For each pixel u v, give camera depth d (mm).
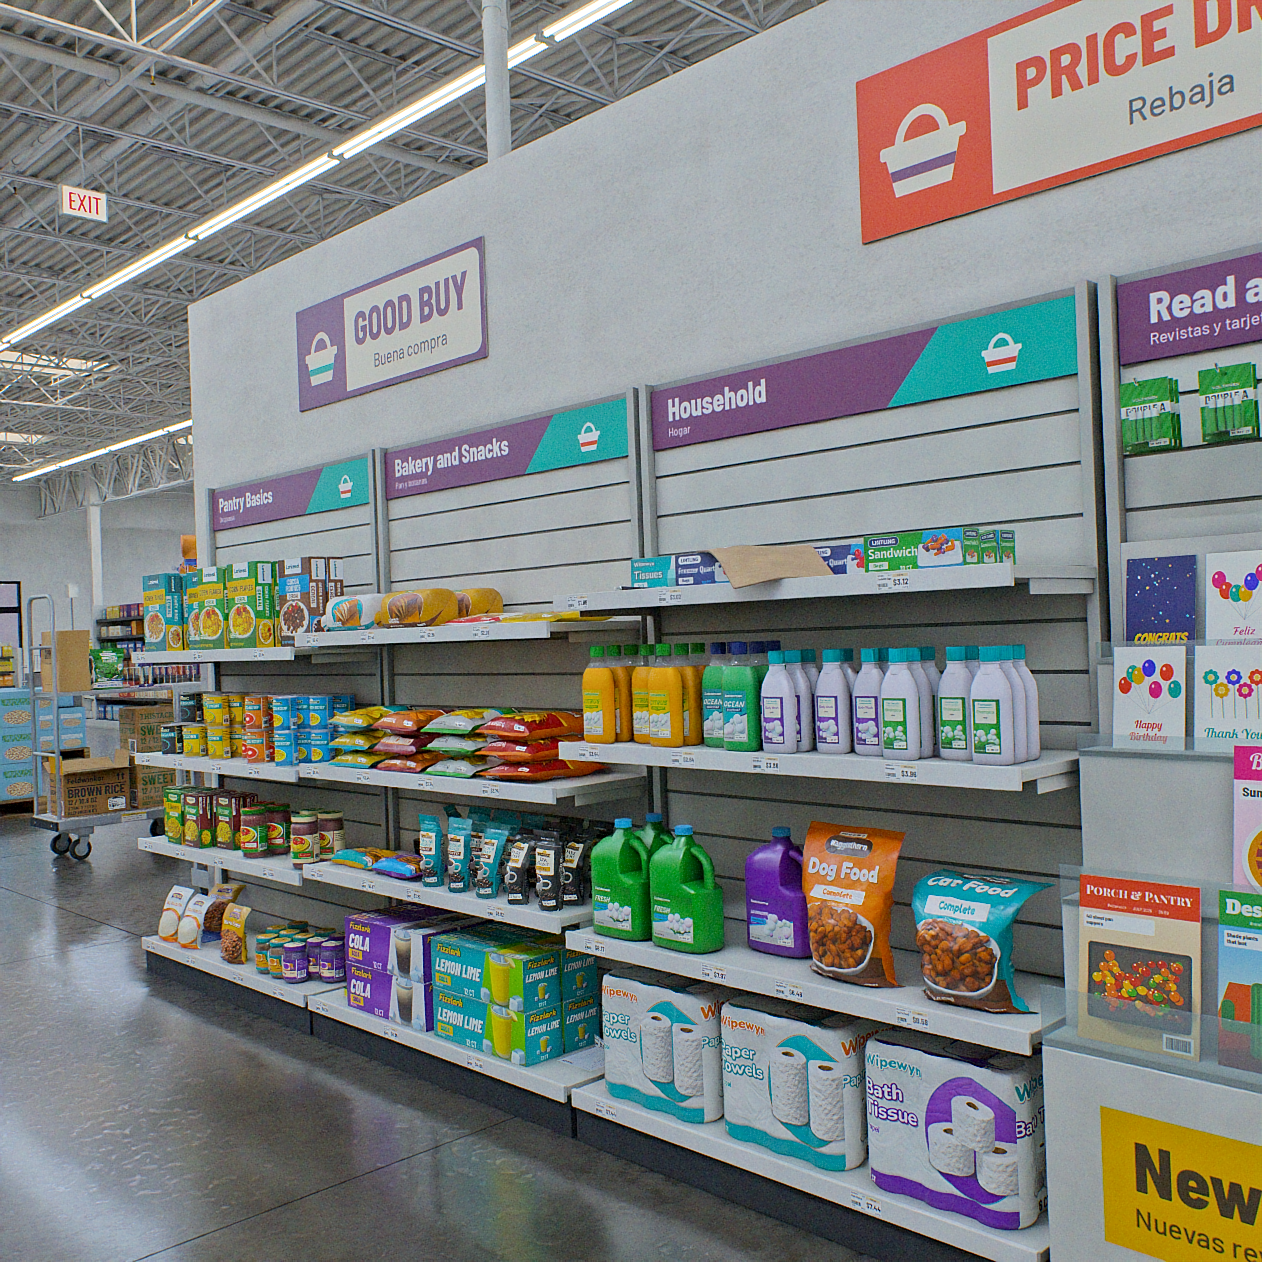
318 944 4075
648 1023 2844
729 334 3076
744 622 3012
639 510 3237
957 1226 2243
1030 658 2484
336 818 4068
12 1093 3470
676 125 3186
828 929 2482
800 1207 2520
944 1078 2302
